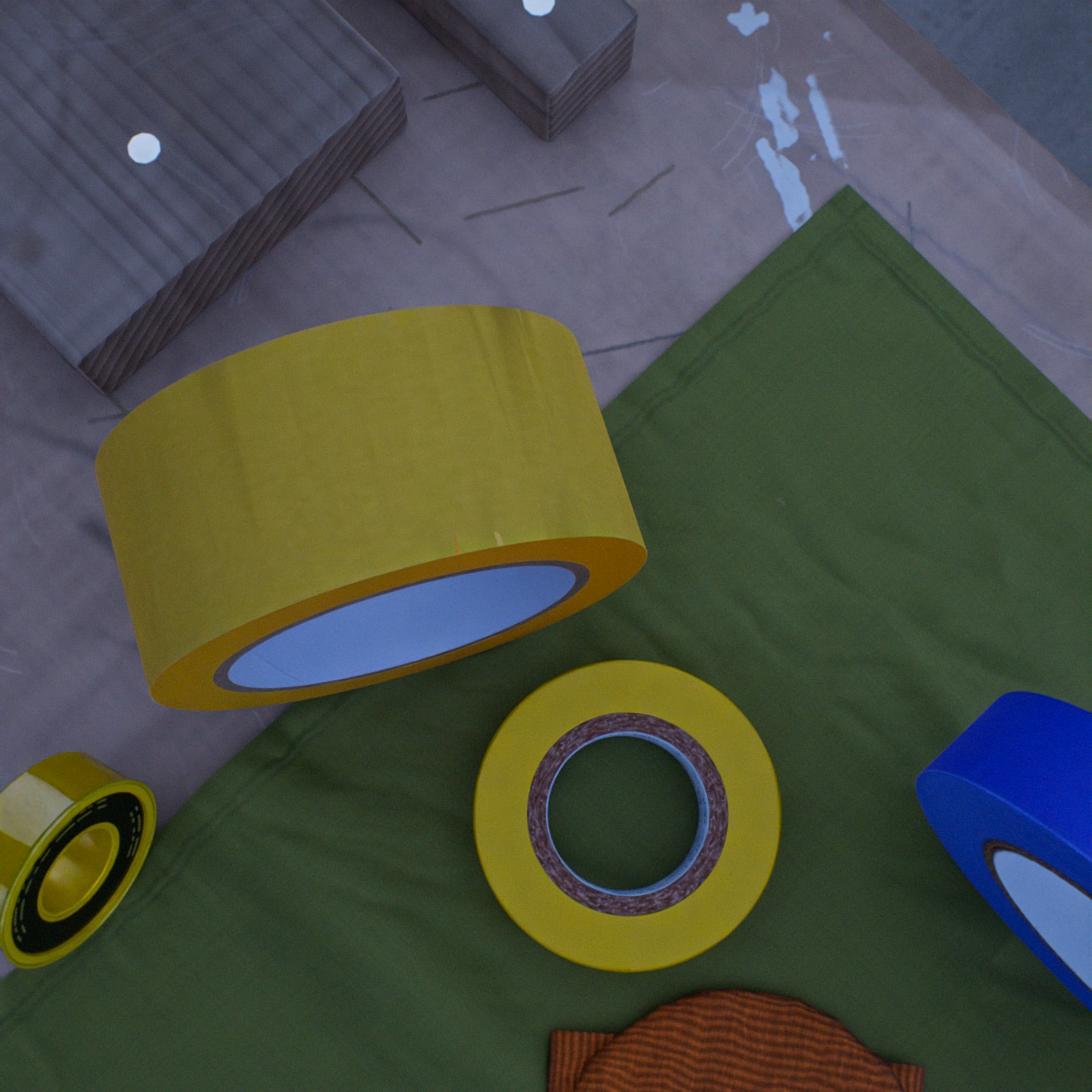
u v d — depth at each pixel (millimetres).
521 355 300
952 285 402
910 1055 369
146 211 372
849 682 384
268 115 377
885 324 400
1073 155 1370
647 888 368
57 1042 366
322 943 364
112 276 369
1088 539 391
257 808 368
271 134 376
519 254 403
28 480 391
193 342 398
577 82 387
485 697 382
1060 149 1371
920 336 399
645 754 380
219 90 377
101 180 373
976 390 397
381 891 368
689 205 406
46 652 384
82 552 388
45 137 375
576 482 298
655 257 404
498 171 407
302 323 399
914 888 376
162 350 397
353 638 363
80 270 369
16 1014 367
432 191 406
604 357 399
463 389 288
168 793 378
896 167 409
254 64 379
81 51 379
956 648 386
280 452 280
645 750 380
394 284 401
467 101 410
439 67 412
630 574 342
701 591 387
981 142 410
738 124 410
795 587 388
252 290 400
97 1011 368
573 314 401
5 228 371
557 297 401
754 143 409
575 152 408
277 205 382
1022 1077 369
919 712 383
